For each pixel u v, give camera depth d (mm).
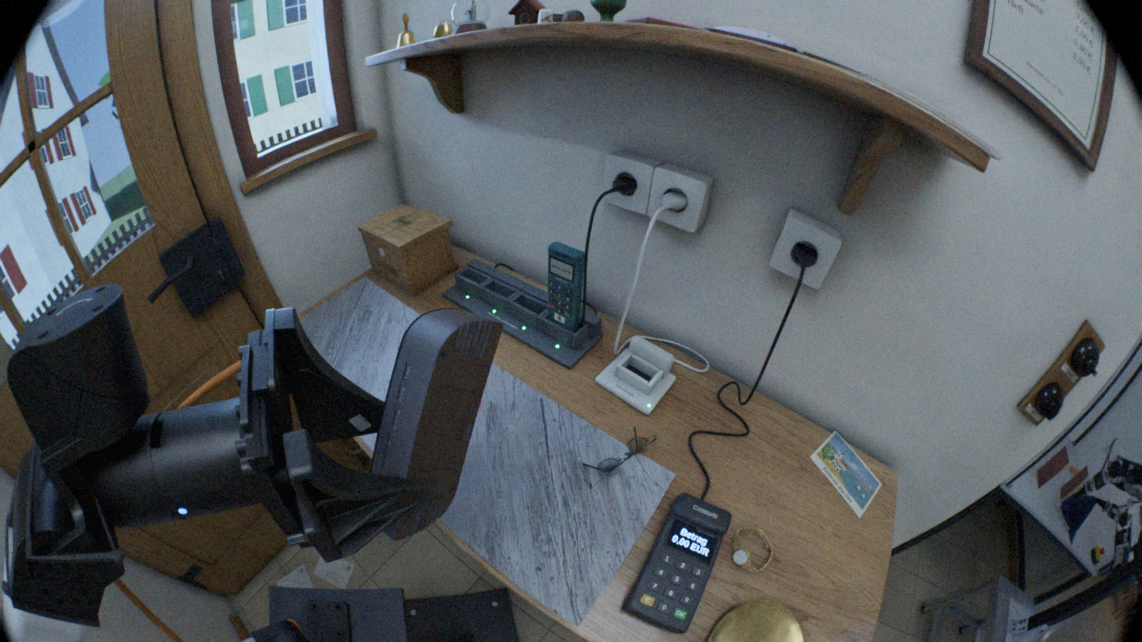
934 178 241
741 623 328
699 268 556
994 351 264
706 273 554
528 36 302
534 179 644
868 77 161
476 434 520
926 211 271
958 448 365
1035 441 225
